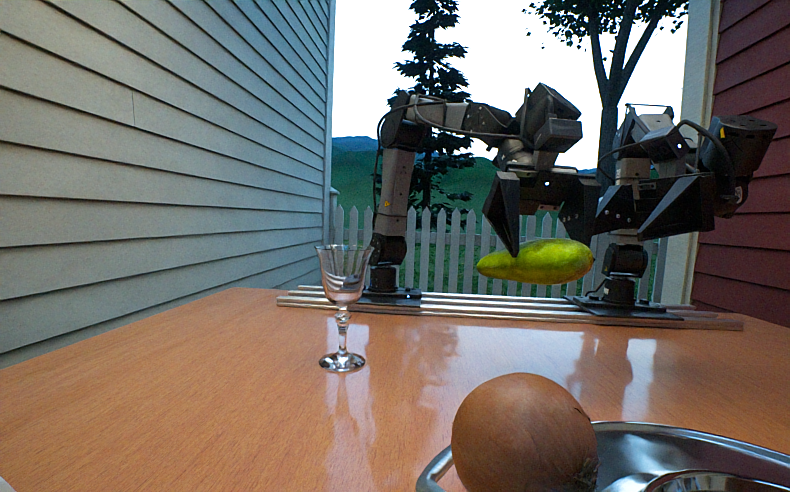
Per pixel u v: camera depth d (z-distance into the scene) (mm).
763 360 545
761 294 919
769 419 369
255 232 1610
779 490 171
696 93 1166
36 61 657
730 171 420
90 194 785
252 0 1447
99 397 371
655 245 2483
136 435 312
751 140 399
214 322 657
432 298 851
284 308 782
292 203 2020
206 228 1234
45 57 673
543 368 503
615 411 386
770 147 908
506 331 674
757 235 936
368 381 447
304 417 359
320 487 263
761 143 398
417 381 452
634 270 755
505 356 546
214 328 623
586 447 153
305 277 2307
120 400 368
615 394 426
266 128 1657
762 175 923
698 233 1158
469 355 547
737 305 990
